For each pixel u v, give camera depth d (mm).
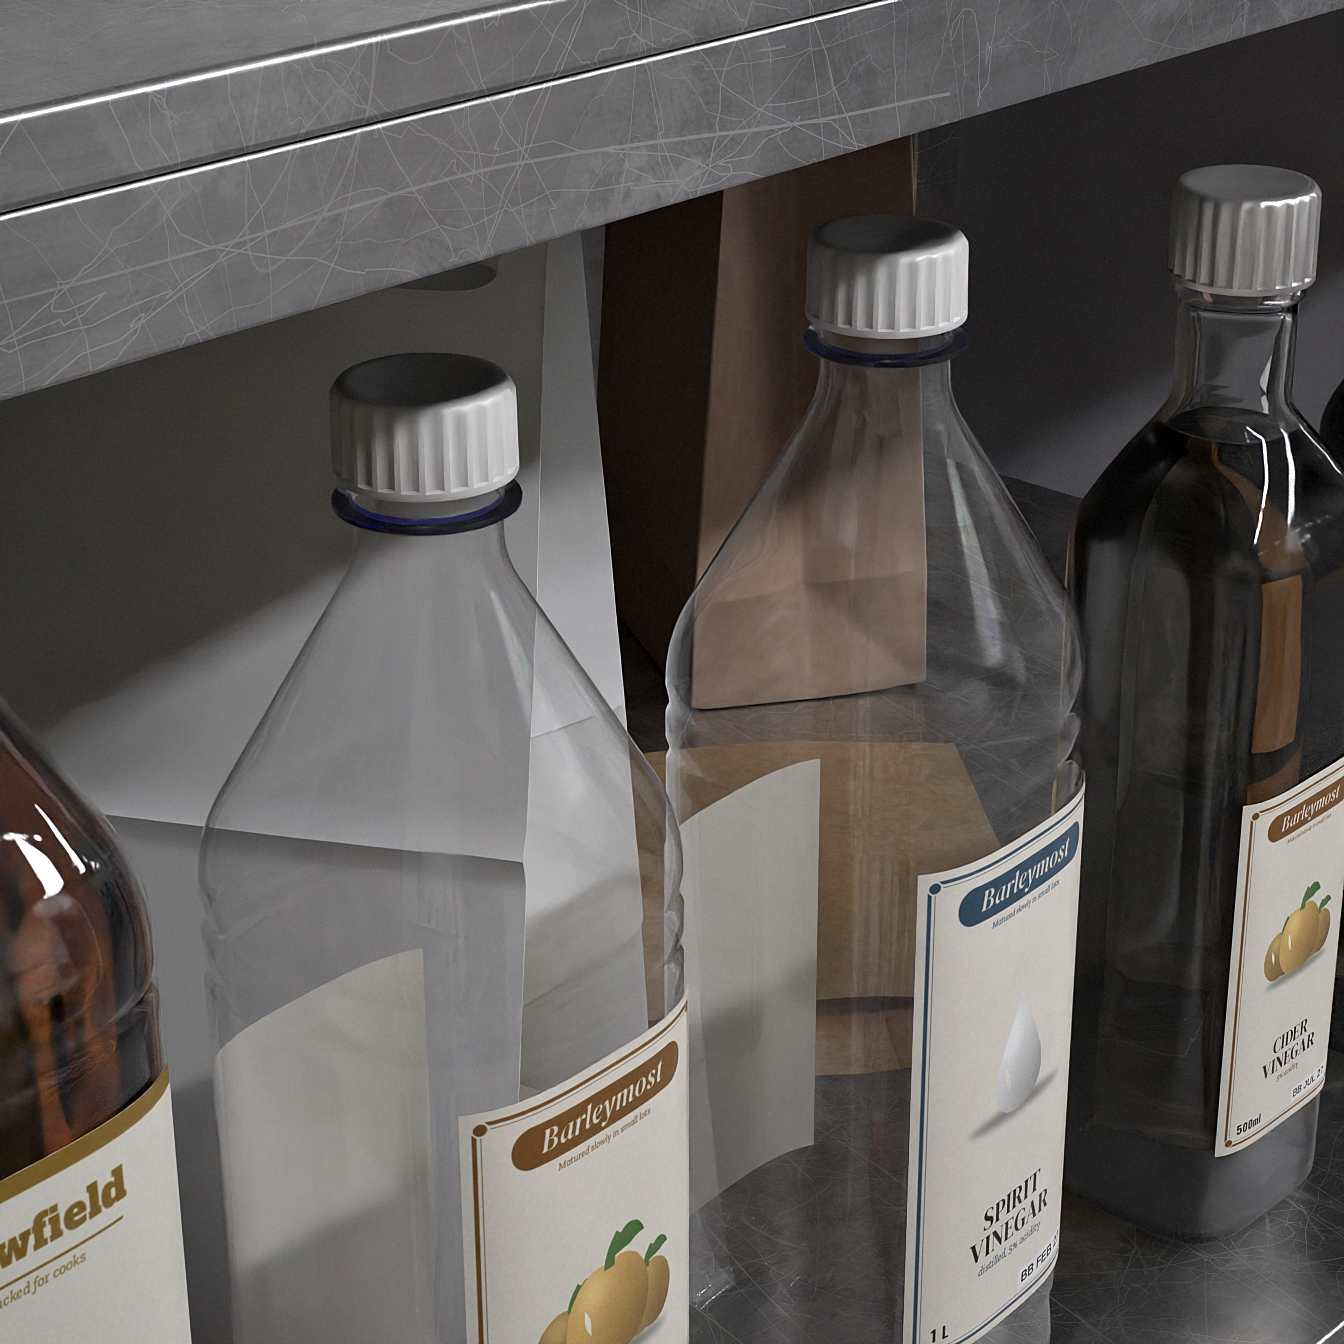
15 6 408
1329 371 1226
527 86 418
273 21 399
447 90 405
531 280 635
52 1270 464
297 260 395
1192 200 678
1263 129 1213
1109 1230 770
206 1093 694
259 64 380
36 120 358
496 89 412
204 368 659
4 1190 452
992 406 1353
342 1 410
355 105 394
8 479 676
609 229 1103
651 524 1080
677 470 1047
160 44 387
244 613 668
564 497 697
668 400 1049
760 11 446
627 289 1088
